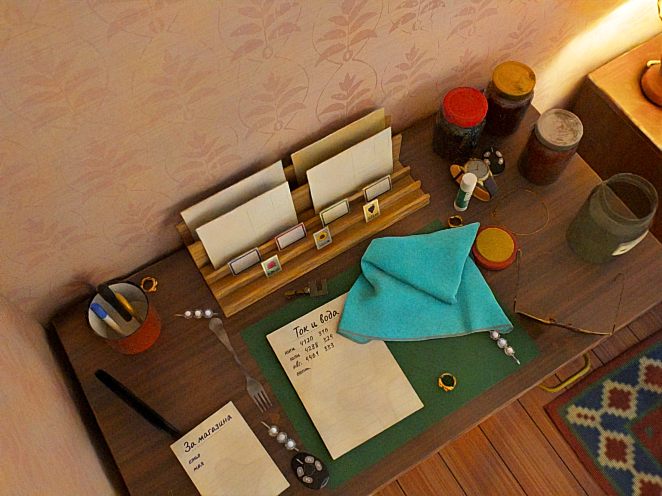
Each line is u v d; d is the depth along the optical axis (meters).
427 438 0.894
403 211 1.022
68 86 0.660
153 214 0.926
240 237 0.973
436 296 0.964
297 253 0.995
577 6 1.122
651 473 1.586
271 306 0.978
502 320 0.952
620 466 1.593
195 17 0.678
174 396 0.923
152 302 0.983
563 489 1.577
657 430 1.629
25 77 0.623
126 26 0.640
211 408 0.915
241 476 0.868
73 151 0.738
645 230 1.025
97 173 0.790
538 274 0.996
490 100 1.040
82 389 1.024
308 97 0.903
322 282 0.982
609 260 1.004
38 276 0.894
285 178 0.986
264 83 0.827
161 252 1.022
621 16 1.253
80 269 0.937
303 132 0.968
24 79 0.625
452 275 0.970
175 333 0.962
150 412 0.847
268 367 0.938
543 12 1.073
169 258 1.014
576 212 1.040
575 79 1.381
